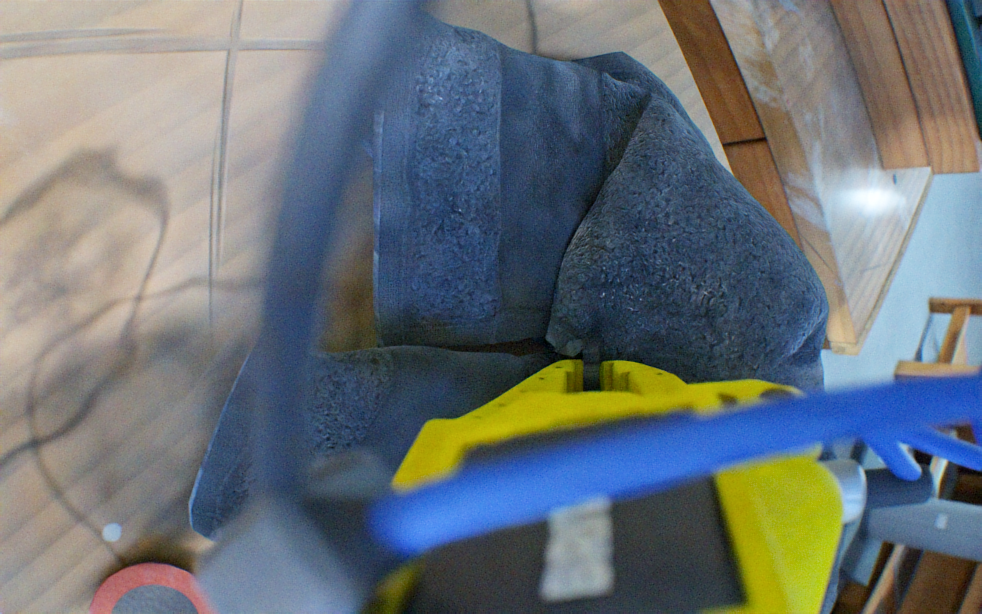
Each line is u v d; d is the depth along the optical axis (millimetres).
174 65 129
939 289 3093
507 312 167
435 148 144
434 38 138
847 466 94
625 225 163
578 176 174
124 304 125
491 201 155
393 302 152
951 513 1577
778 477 74
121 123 123
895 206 410
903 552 2062
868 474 94
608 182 170
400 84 134
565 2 193
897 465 90
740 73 324
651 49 216
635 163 167
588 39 198
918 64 327
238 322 140
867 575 1905
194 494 129
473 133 149
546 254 170
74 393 119
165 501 130
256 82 140
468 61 144
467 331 164
